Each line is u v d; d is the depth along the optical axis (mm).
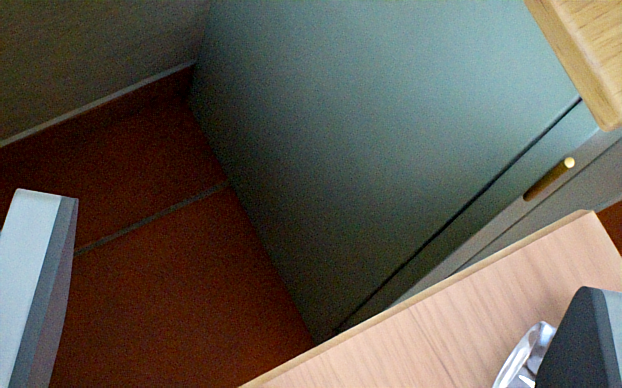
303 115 1075
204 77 1304
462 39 755
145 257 1356
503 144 765
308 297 1307
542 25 655
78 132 1356
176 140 1401
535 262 591
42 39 1097
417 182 912
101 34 1154
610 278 595
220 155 1381
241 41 1141
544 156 730
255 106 1187
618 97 626
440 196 886
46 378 141
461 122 805
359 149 989
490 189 813
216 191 1393
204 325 1345
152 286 1348
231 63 1197
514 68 713
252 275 1371
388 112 905
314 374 556
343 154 1027
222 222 1383
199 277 1360
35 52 1115
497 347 575
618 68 630
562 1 636
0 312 124
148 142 1395
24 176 1358
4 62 1101
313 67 1003
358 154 996
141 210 1370
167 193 1381
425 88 831
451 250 915
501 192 801
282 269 1352
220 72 1243
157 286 1349
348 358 561
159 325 1337
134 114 1401
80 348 1314
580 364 143
